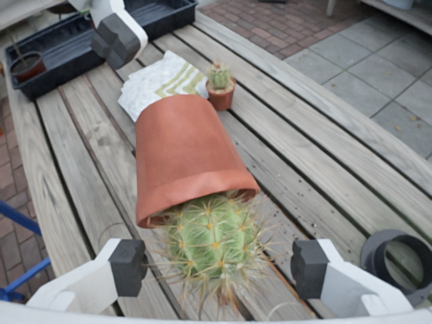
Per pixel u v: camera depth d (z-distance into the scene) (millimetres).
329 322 55
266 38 2096
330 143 447
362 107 1568
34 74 548
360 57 1871
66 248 373
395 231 346
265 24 2224
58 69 575
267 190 407
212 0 2599
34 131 525
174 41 677
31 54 573
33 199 427
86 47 704
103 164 458
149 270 348
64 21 718
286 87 544
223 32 685
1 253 1193
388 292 69
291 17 2278
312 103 507
